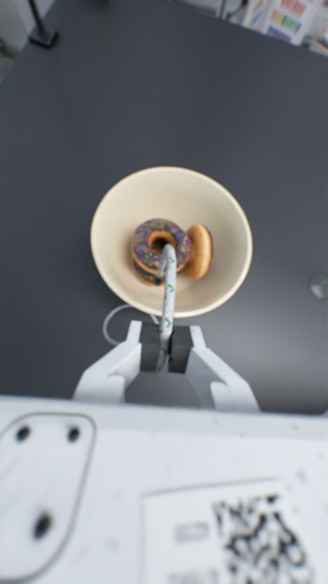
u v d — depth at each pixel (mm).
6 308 357
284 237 449
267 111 528
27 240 388
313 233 460
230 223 317
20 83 466
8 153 424
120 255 346
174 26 562
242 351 384
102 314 372
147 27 550
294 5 816
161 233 319
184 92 512
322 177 498
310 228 462
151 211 362
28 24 1244
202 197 329
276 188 476
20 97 457
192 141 481
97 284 383
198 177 305
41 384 337
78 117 462
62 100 467
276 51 584
